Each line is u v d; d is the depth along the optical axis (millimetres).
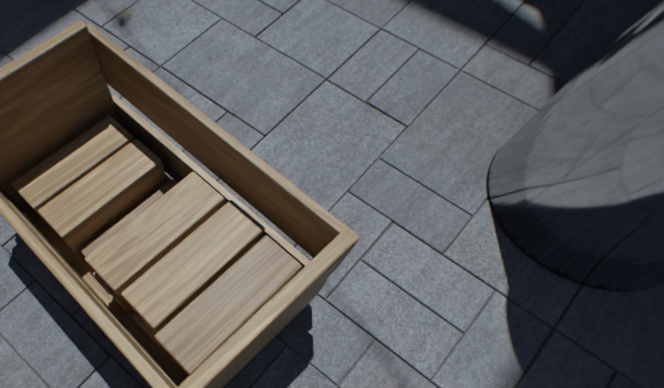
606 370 487
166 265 410
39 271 563
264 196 403
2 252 575
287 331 519
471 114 639
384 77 674
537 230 512
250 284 400
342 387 489
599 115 408
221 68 694
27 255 573
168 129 469
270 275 403
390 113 645
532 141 502
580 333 505
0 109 435
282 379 496
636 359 491
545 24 708
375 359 501
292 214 385
